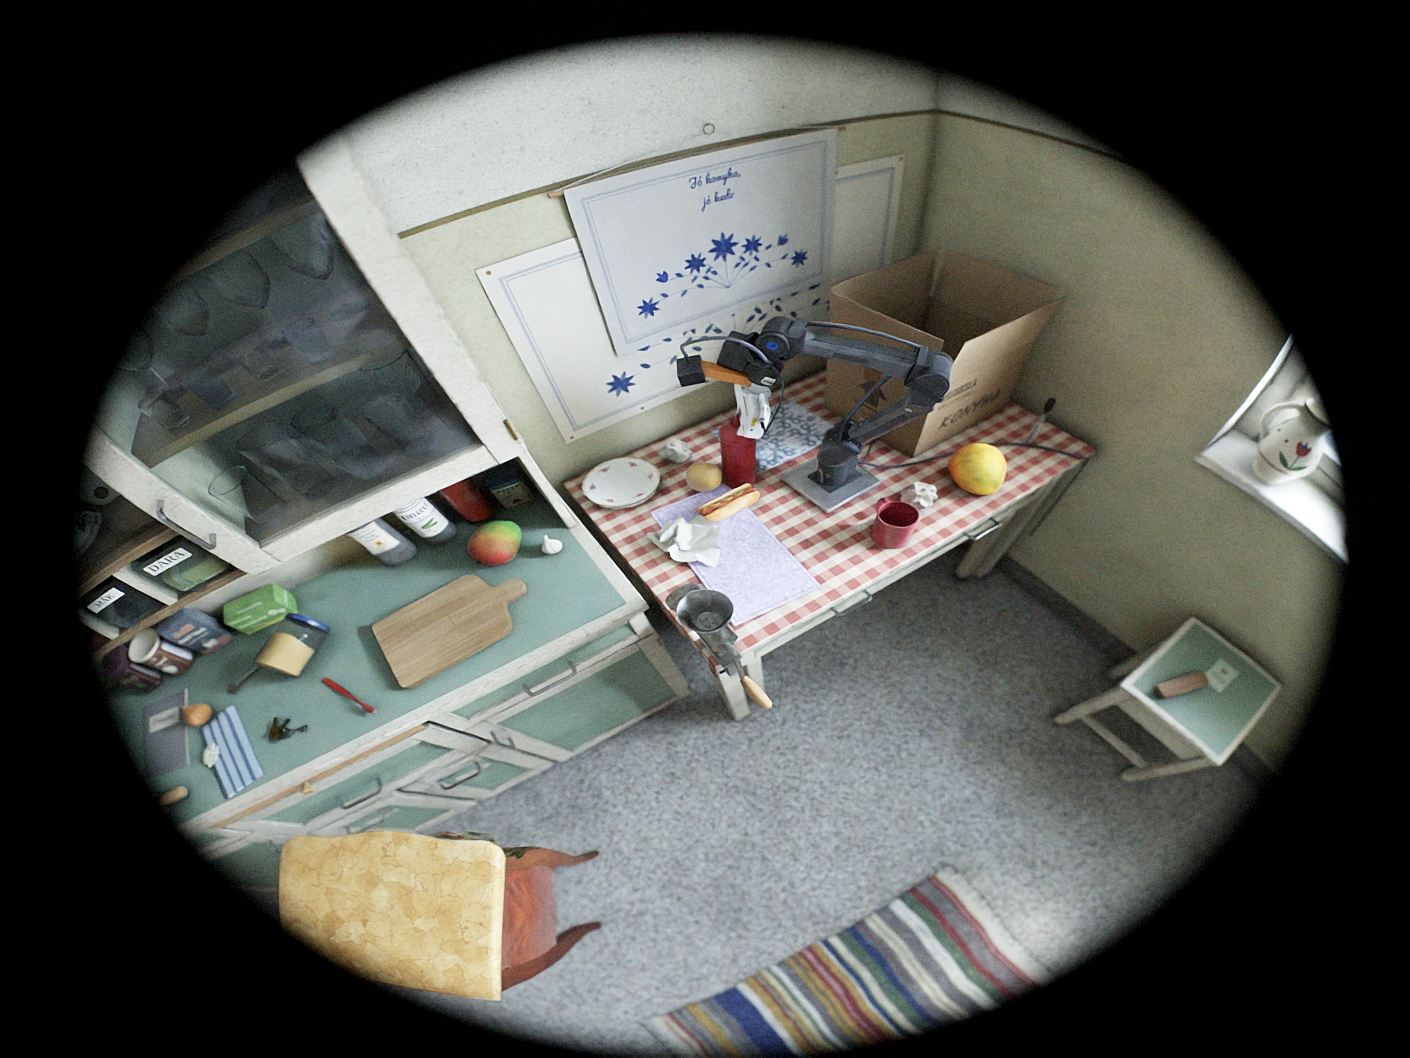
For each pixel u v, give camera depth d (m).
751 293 1.191
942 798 1.474
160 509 0.555
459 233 0.796
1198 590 1.253
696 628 0.882
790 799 1.522
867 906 1.321
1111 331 1.062
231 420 0.594
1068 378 1.229
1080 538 1.510
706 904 1.366
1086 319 1.092
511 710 1.110
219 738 0.913
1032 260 1.103
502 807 1.580
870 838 1.431
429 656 0.970
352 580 1.124
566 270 0.939
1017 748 1.533
